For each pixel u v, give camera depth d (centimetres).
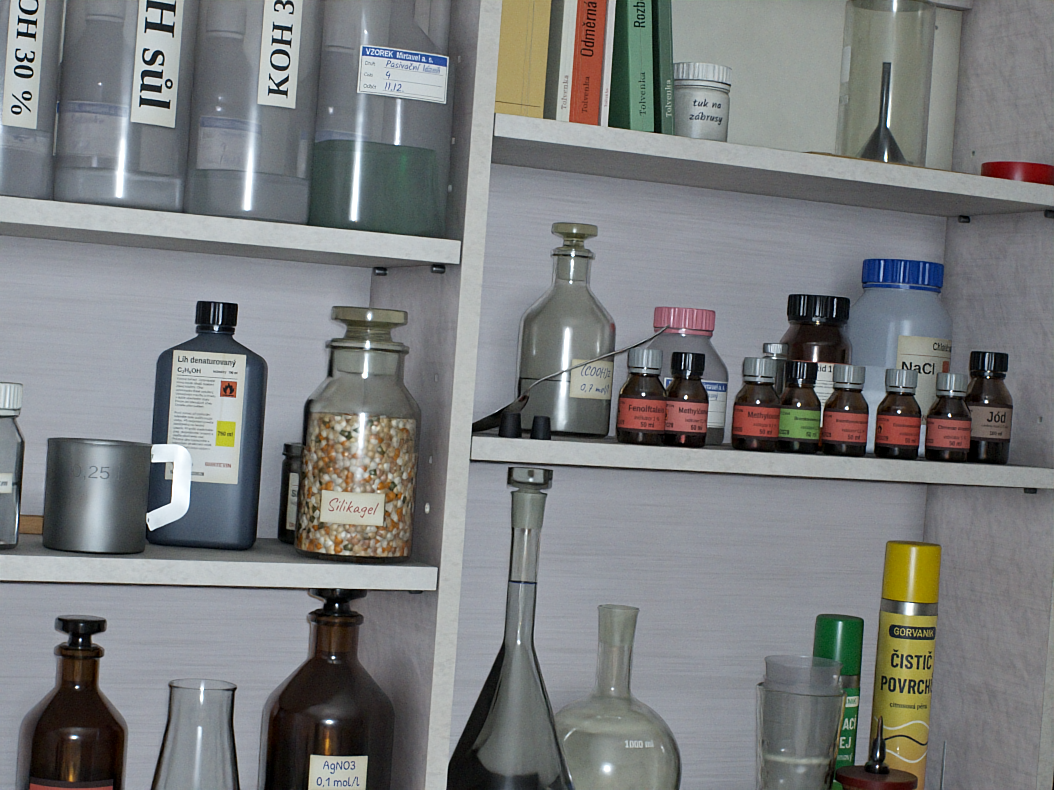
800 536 193.3
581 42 161.4
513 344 180.1
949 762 193.1
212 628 169.8
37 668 163.9
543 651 182.6
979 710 189.5
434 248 155.2
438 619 156.6
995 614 188.2
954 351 196.3
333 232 151.8
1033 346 185.5
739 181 178.3
